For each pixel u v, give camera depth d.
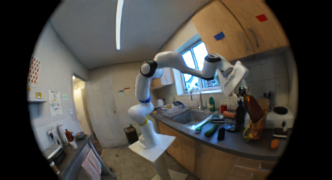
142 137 0.588
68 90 0.645
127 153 1.362
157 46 1.721
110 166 0.840
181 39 1.170
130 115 0.501
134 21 0.802
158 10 0.687
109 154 1.228
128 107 2.082
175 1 0.539
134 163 1.045
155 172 0.822
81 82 2.007
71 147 0.255
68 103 0.608
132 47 1.499
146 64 0.439
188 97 1.332
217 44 0.465
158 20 0.895
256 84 0.377
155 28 1.079
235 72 0.270
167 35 1.344
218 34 0.419
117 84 1.992
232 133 0.341
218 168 0.298
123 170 0.815
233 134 0.326
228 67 0.310
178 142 0.785
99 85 1.618
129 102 2.110
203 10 0.410
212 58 0.354
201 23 0.505
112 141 1.594
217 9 0.297
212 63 0.361
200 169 0.471
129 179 0.626
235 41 0.322
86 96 1.446
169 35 1.353
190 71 0.487
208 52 0.566
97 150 1.270
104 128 1.570
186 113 1.096
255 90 0.394
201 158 0.472
